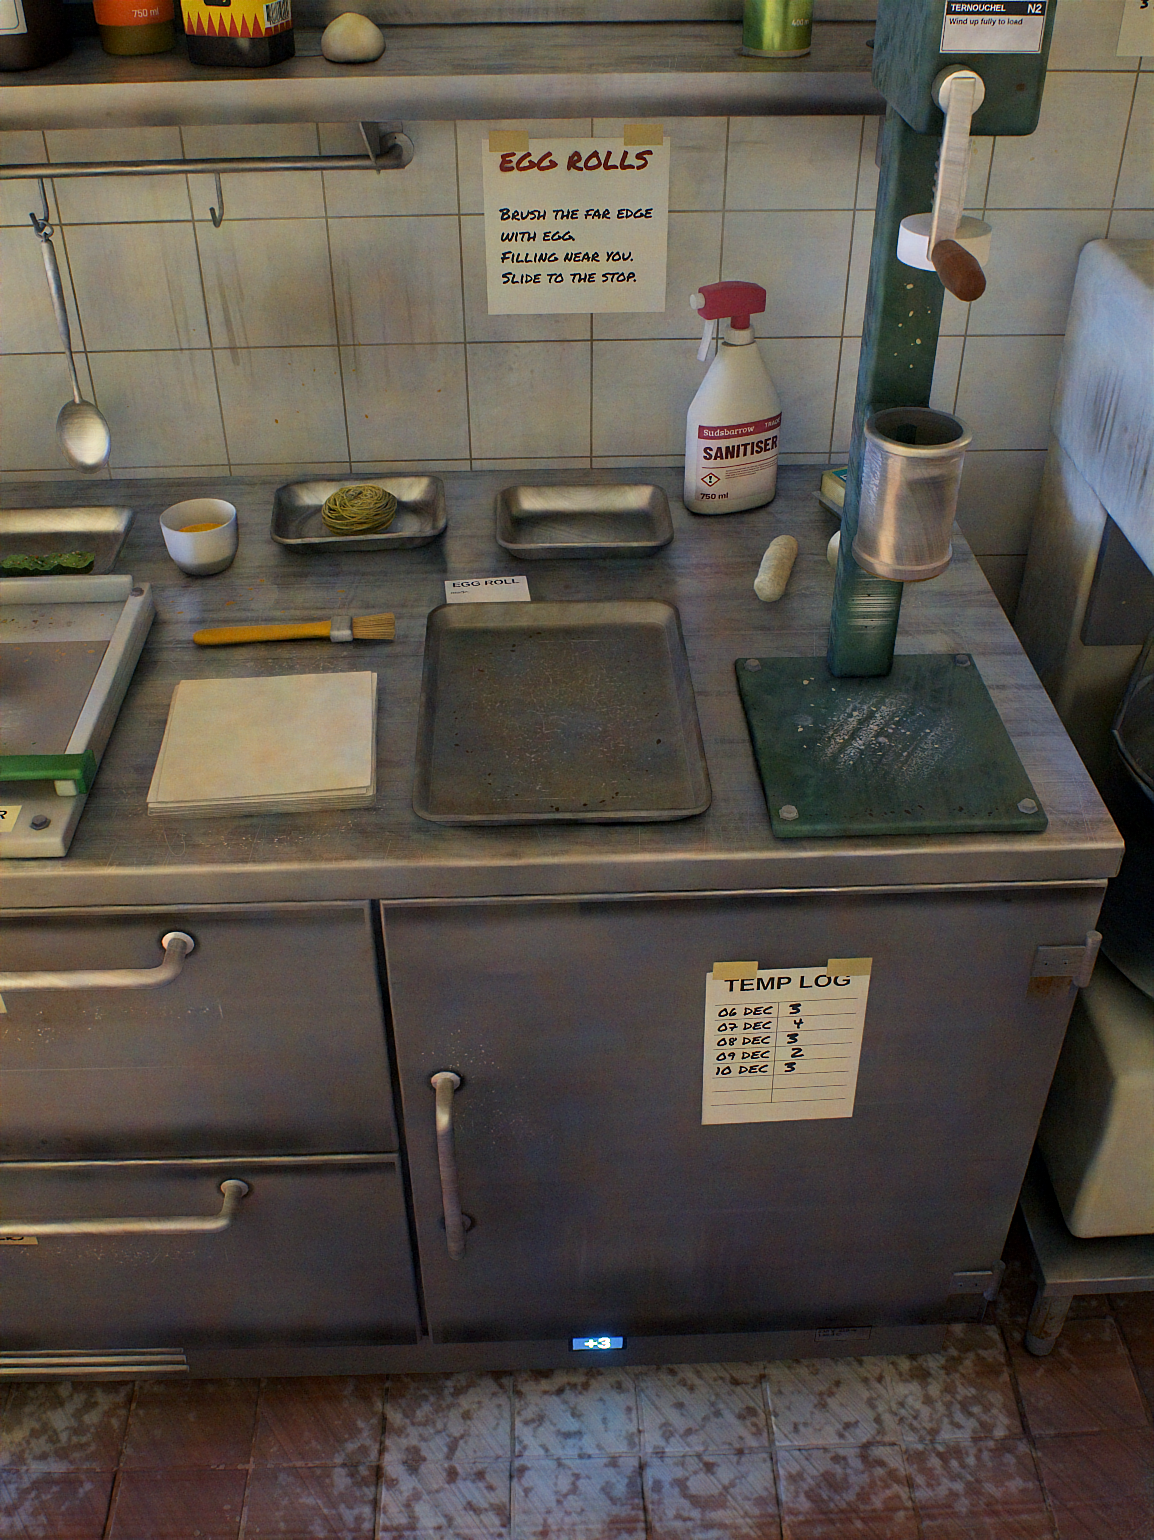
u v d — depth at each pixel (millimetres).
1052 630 1818
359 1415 1798
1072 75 1611
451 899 1281
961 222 1121
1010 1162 1523
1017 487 1912
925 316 1234
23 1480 1728
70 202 1655
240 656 1514
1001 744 1360
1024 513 1935
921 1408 1800
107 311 1731
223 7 1349
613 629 1550
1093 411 1647
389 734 1402
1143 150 1661
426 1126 1455
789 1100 1446
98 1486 1723
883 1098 1454
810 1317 1677
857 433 1306
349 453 1851
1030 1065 1434
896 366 1260
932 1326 1791
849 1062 1416
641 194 1669
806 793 1302
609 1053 1400
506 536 1690
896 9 1064
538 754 1372
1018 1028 1401
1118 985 1680
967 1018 1390
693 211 1688
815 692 1430
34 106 1343
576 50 1433
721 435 1697
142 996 1334
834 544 1641
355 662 1504
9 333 1742
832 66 1372
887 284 1217
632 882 1272
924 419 1245
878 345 1248
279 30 1374
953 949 1335
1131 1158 1645
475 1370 1810
